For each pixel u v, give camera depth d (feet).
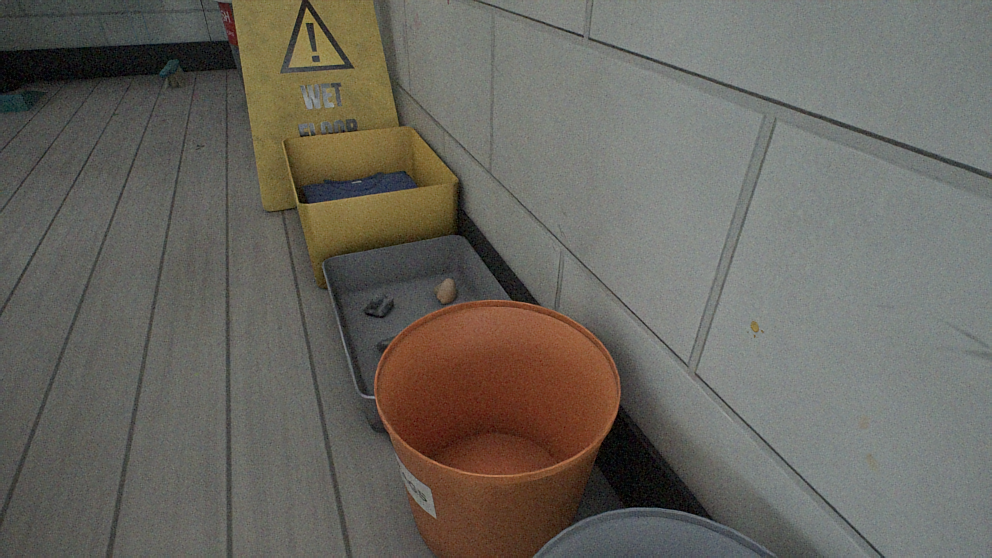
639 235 1.395
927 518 0.839
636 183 1.361
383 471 1.814
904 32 0.730
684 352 1.321
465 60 2.300
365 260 2.598
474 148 2.421
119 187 3.630
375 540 1.611
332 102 3.326
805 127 0.897
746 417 1.167
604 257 1.578
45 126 4.623
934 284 0.761
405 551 1.586
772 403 1.089
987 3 0.641
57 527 1.615
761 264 1.043
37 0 5.502
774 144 0.960
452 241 2.744
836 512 0.997
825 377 0.960
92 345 2.300
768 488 1.148
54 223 3.189
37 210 3.322
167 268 2.816
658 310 1.385
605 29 1.348
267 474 1.792
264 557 1.559
